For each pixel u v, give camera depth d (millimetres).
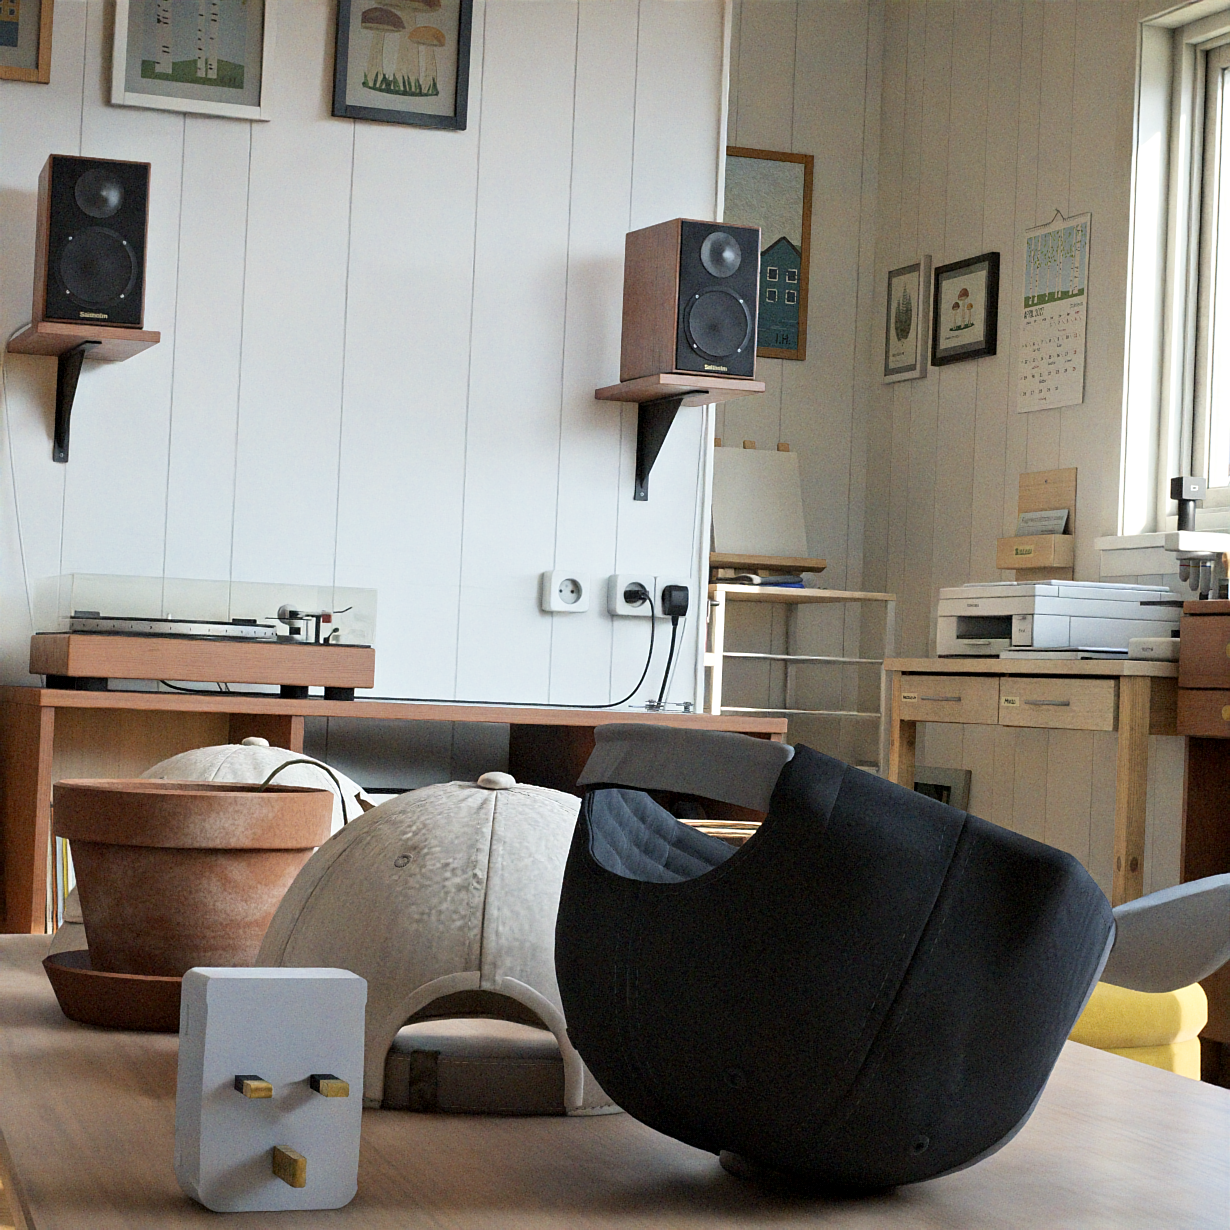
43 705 3738
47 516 4170
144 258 3947
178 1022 1204
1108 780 6052
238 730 4164
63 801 1236
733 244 4254
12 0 4140
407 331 4362
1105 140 6197
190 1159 815
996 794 6524
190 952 1224
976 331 6692
